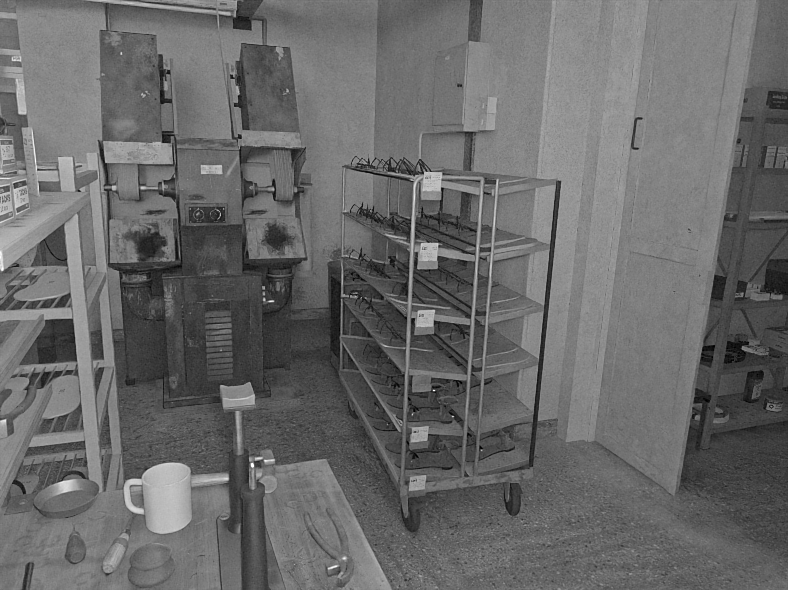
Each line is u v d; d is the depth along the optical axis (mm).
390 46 4775
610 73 2824
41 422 1240
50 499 1114
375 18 5030
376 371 2934
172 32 4527
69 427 3239
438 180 2091
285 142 3421
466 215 3604
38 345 3564
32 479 1483
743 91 2368
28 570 929
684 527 2552
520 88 3024
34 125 4129
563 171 2977
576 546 2402
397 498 2688
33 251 3665
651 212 2830
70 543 971
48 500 1111
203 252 3348
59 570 949
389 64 4817
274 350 4098
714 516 2639
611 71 2823
